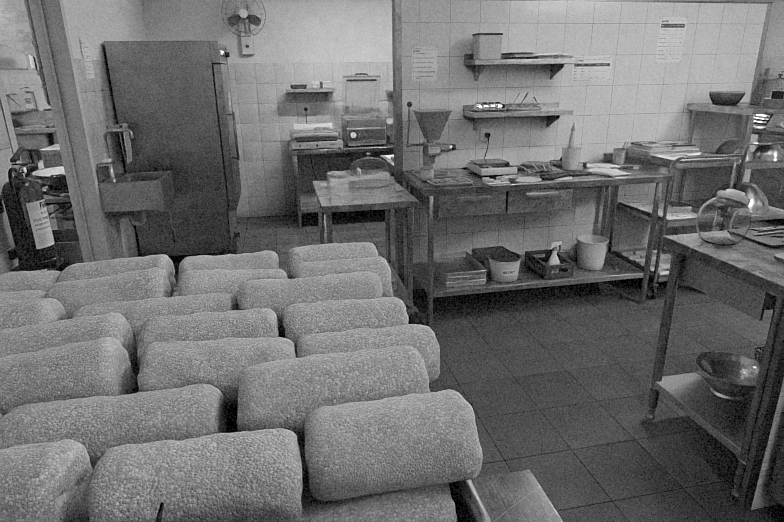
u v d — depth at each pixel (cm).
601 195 411.6
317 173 614.6
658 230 432.0
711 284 212.3
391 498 24.7
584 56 374.4
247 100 575.2
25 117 776.6
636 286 403.6
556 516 90.3
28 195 228.1
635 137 402.1
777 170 538.4
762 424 185.5
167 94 408.9
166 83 406.4
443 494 25.1
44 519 20.7
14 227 230.3
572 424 247.8
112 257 376.0
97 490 20.6
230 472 21.9
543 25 362.2
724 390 225.7
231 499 21.4
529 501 93.5
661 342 237.7
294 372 27.1
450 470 24.2
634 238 429.7
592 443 235.0
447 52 354.9
